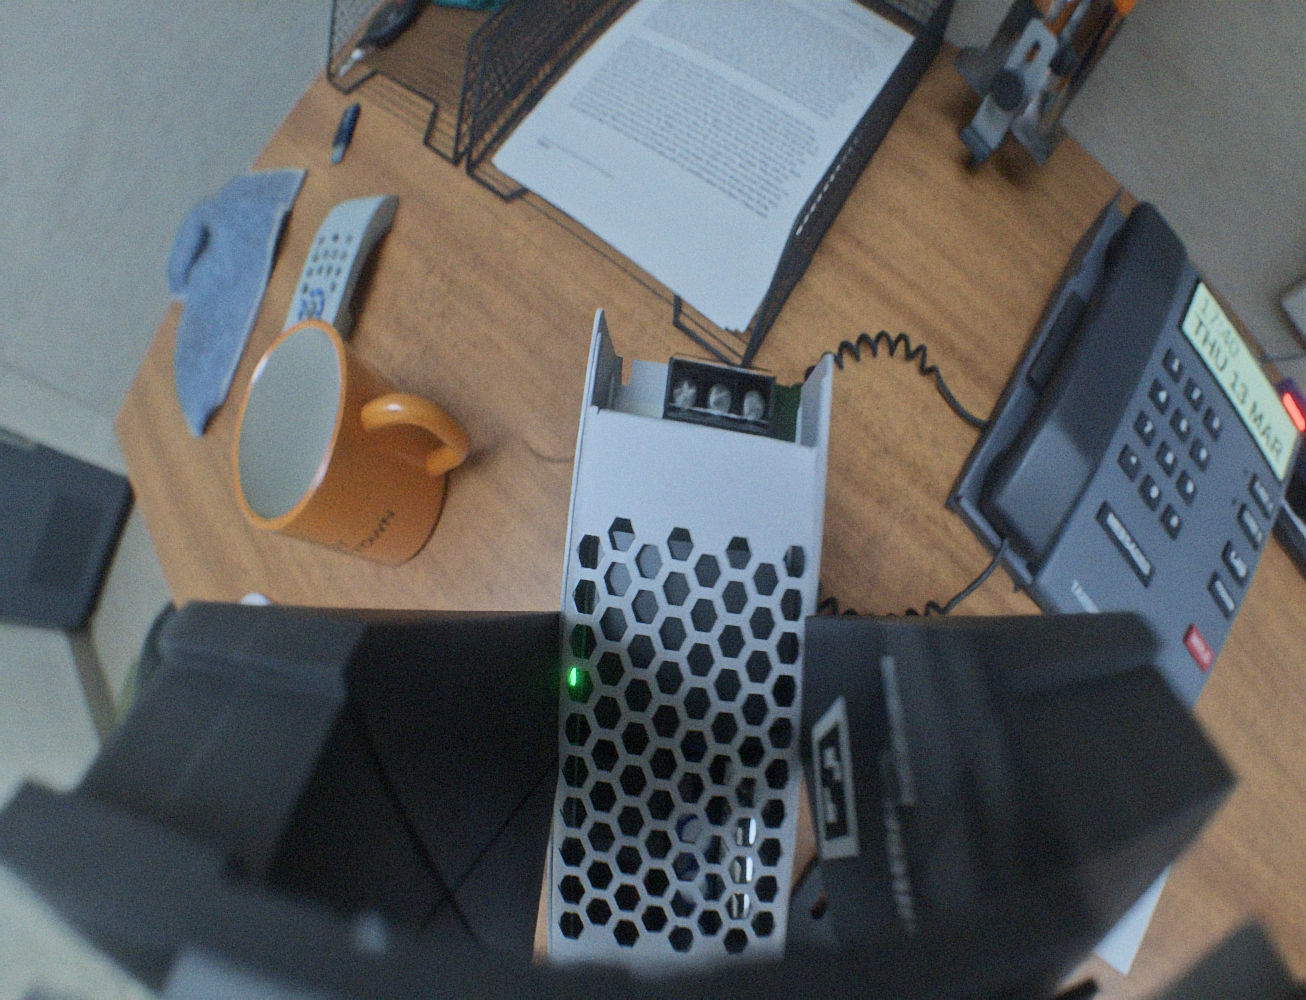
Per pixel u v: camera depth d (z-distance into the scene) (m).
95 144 0.197
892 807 0.059
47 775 0.499
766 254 0.280
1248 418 0.223
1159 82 0.255
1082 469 0.215
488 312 0.276
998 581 0.261
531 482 0.258
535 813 0.079
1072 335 0.251
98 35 0.165
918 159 0.314
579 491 0.103
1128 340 0.211
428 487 0.233
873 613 0.254
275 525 0.151
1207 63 0.220
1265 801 0.239
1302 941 0.217
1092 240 0.250
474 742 0.055
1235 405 0.226
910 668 0.057
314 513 0.161
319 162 0.300
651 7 0.324
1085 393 0.214
